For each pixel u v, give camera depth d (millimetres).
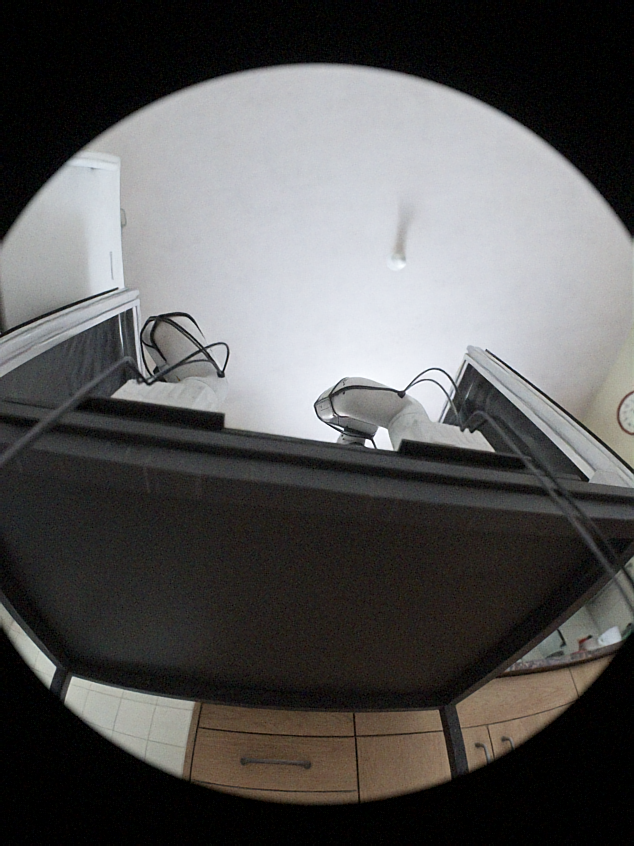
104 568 422
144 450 298
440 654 589
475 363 840
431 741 762
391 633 528
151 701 1151
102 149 1260
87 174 622
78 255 686
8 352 417
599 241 1504
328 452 331
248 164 1362
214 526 372
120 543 391
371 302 1724
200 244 1549
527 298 1702
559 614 461
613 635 1079
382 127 1279
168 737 1051
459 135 1282
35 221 513
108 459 278
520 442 308
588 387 2005
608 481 390
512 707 848
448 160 1349
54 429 296
